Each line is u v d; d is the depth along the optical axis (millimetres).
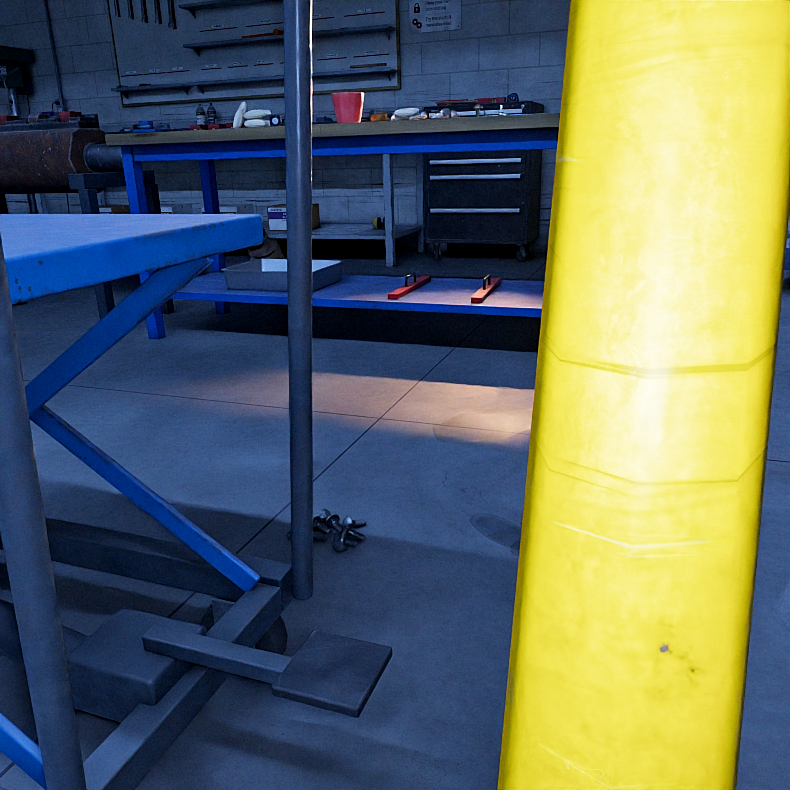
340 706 638
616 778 134
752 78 135
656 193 135
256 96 5259
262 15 5048
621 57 142
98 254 599
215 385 2299
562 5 4387
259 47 5131
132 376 2423
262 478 1625
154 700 726
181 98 5479
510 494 1512
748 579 145
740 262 135
